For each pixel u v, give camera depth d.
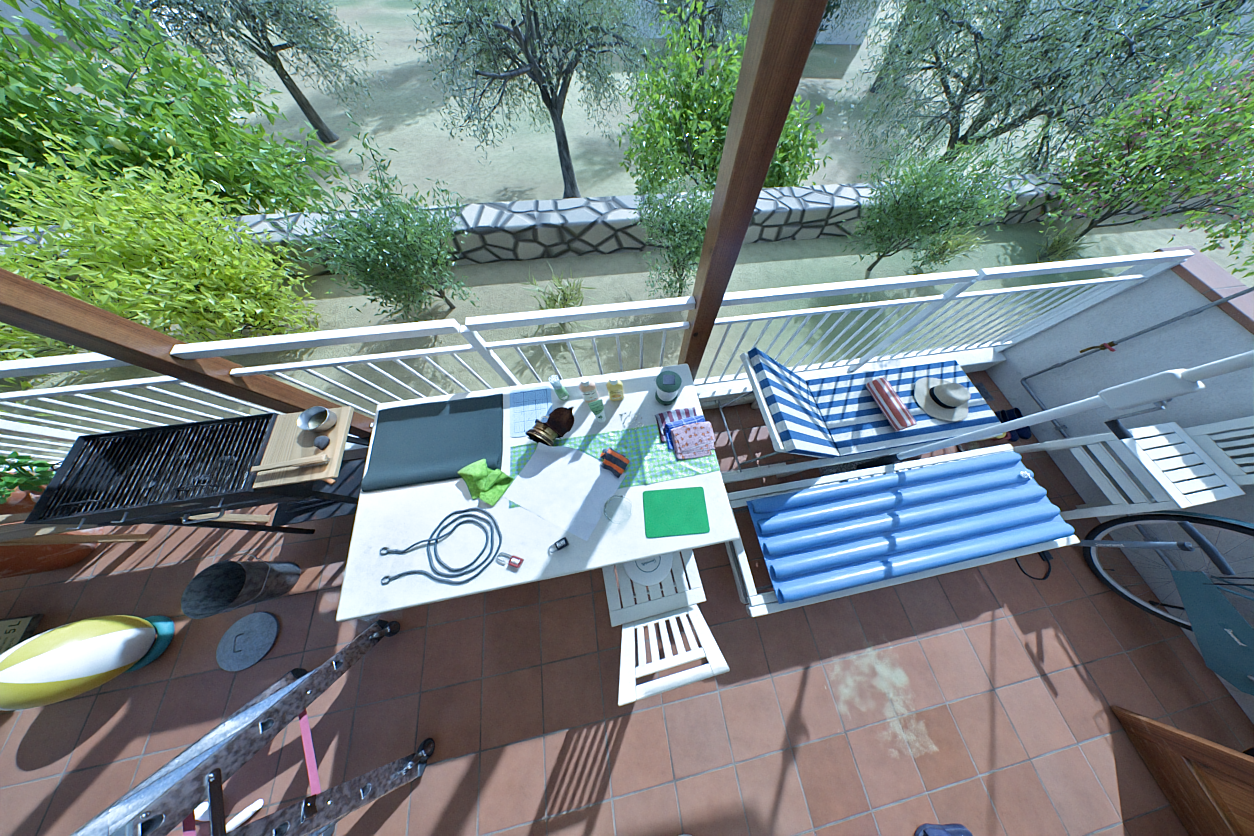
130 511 0.873
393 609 0.849
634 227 2.377
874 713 1.364
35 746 1.194
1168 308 1.453
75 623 1.169
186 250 1.489
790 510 1.356
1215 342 1.354
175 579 1.445
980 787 1.279
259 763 1.204
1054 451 1.925
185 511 0.956
